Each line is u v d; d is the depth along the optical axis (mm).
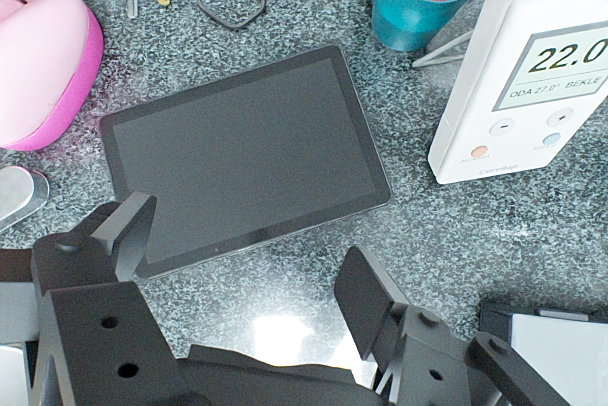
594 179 254
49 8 231
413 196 257
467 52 178
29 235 262
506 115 190
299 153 249
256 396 52
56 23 233
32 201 251
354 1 276
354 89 253
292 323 249
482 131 199
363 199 244
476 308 246
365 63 270
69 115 265
